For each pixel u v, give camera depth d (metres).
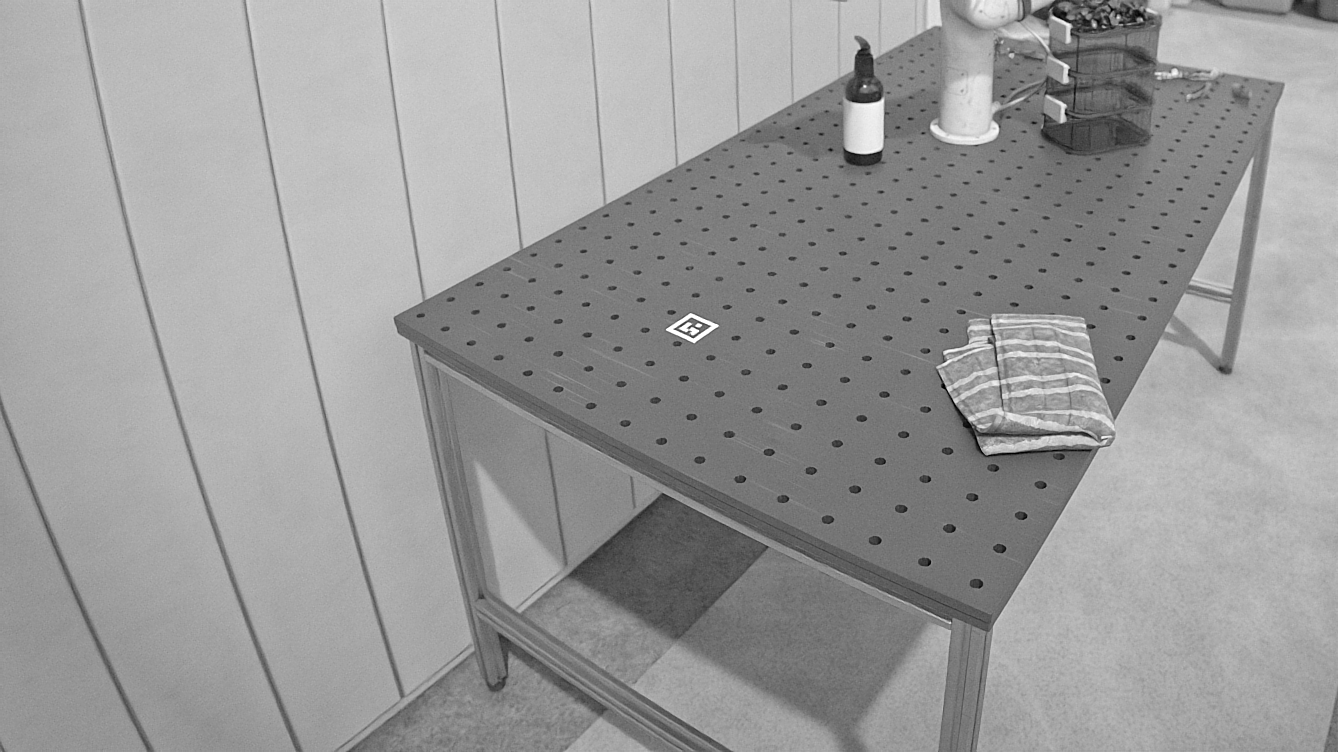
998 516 0.915
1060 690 1.428
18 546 0.907
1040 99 1.998
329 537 1.264
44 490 0.933
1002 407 1.048
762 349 1.204
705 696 1.448
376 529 1.332
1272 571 1.621
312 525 1.239
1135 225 1.475
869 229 1.497
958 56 1.770
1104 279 1.332
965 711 0.857
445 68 1.359
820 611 1.619
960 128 1.801
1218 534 1.727
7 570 0.895
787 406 1.095
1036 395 1.047
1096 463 1.954
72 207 0.951
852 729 1.382
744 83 1.961
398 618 1.377
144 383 1.032
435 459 1.325
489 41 1.419
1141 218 1.496
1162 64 2.180
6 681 0.888
